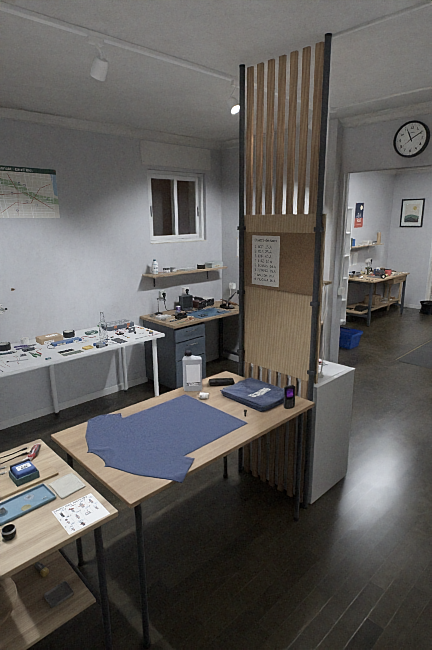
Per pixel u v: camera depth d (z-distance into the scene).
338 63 2.330
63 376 3.917
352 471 2.950
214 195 4.849
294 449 2.608
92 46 2.064
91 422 2.097
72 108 3.216
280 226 2.367
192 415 2.161
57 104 3.100
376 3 1.676
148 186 4.270
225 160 4.778
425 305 7.596
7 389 3.577
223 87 2.737
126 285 4.227
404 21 1.834
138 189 4.136
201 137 4.433
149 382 4.545
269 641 1.774
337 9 1.721
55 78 2.527
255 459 2.865
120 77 2.522
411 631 1.811
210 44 2.055
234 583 2.057
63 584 1.637
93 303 4.005
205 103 3.116
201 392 2.368
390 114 3.374
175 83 2.645
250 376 2.777
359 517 2.499
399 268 8.205
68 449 1.863
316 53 2.030
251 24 1.847
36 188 3.462
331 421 2.601
